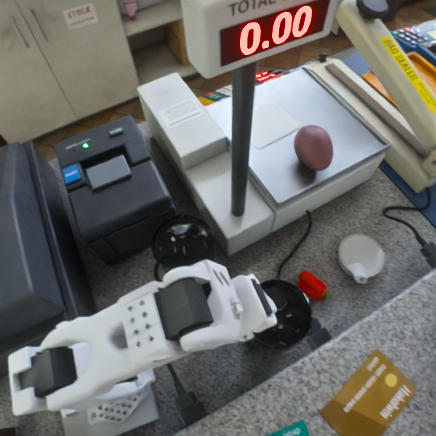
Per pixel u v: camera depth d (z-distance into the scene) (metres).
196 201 0.559
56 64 1.559
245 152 0.357
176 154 0.527
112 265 0.551
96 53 1.621
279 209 0.496
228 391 0.452
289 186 0.496
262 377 0.460
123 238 0.492
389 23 2.477
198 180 0.526
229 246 0.501
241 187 0.420
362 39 0.563
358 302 0.509
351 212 0.589
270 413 0.279
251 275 0.286
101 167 0.482
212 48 0.218
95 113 1.995
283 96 0.595
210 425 0.276
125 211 0.451
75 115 1.856
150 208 0.460
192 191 0.550
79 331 0.235
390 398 0.280
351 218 0.583
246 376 0.461
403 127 0.615
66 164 0.496
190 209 0.601
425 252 0.484
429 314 0.316
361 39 0.565
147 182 0.474
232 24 0.210
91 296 0.507
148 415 0.427
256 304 0.260
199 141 0.520
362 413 0.275
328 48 2.304
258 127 0.555
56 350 0.244
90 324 0.233
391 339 0.306
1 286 0.341
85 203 0.459
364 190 0.612
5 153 0.496
